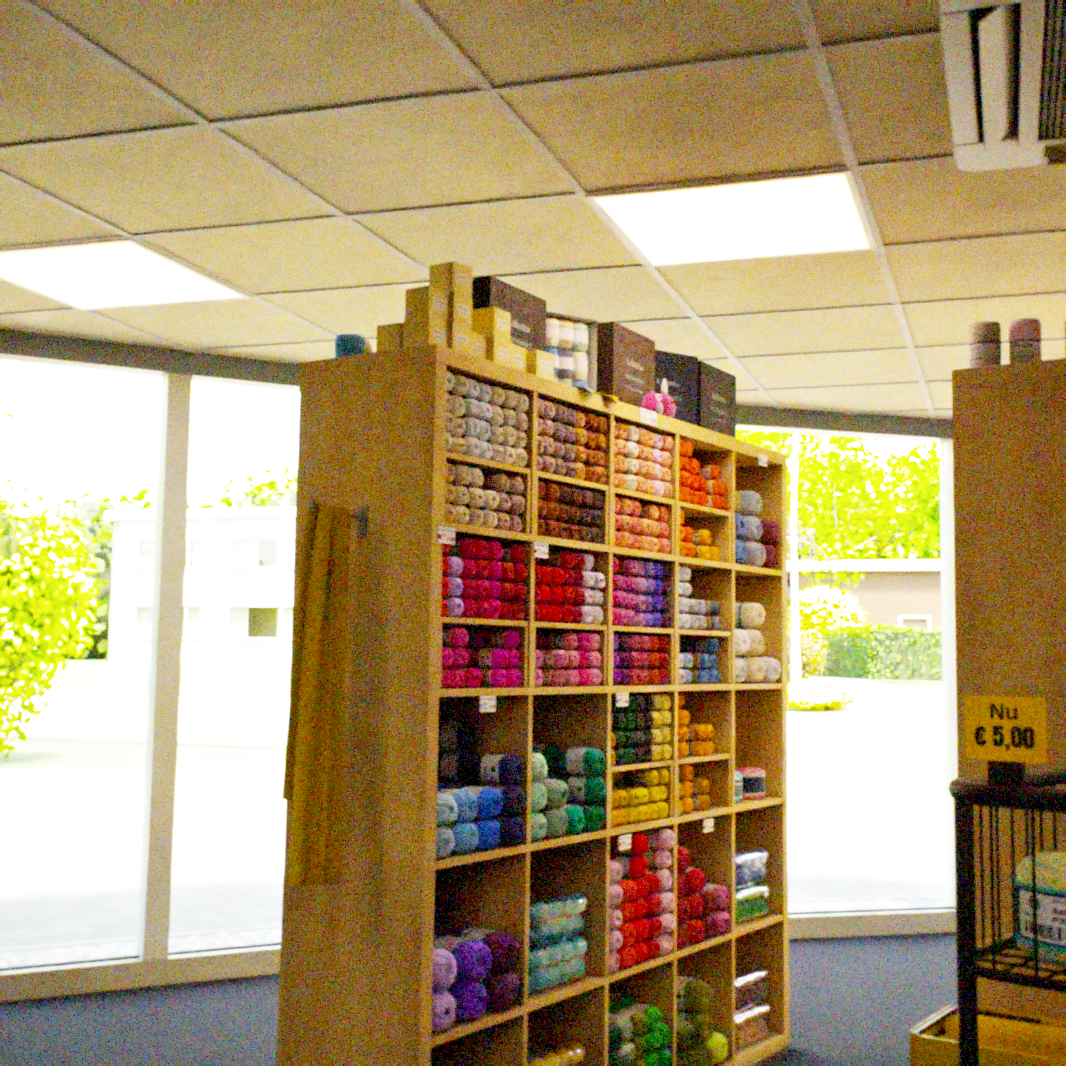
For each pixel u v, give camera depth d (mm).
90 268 3984
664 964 3692
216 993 4780
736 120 2838
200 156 3094
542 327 3532
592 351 3745
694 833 4062
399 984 2830
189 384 5092
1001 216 3426
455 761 3165
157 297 4295
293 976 2989
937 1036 2828
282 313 4505
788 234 3559
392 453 2963
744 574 4319
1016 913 1235
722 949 3982
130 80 2692
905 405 5952
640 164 3096
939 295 4165
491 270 3962
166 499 5020
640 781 3650
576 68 2599
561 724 3521
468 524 3036
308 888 2988
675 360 4140
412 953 2818
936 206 3356
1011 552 3002
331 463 3058
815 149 2992
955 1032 2899
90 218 3535
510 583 3134
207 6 2379
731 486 4092
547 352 3655
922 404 5924
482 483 3061
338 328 4699
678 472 3810
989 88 2516
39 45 2547
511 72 2621
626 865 3557
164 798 4938
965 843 1225
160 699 4957
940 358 5025
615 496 3623
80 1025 4363
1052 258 3774
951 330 4600
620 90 2696
